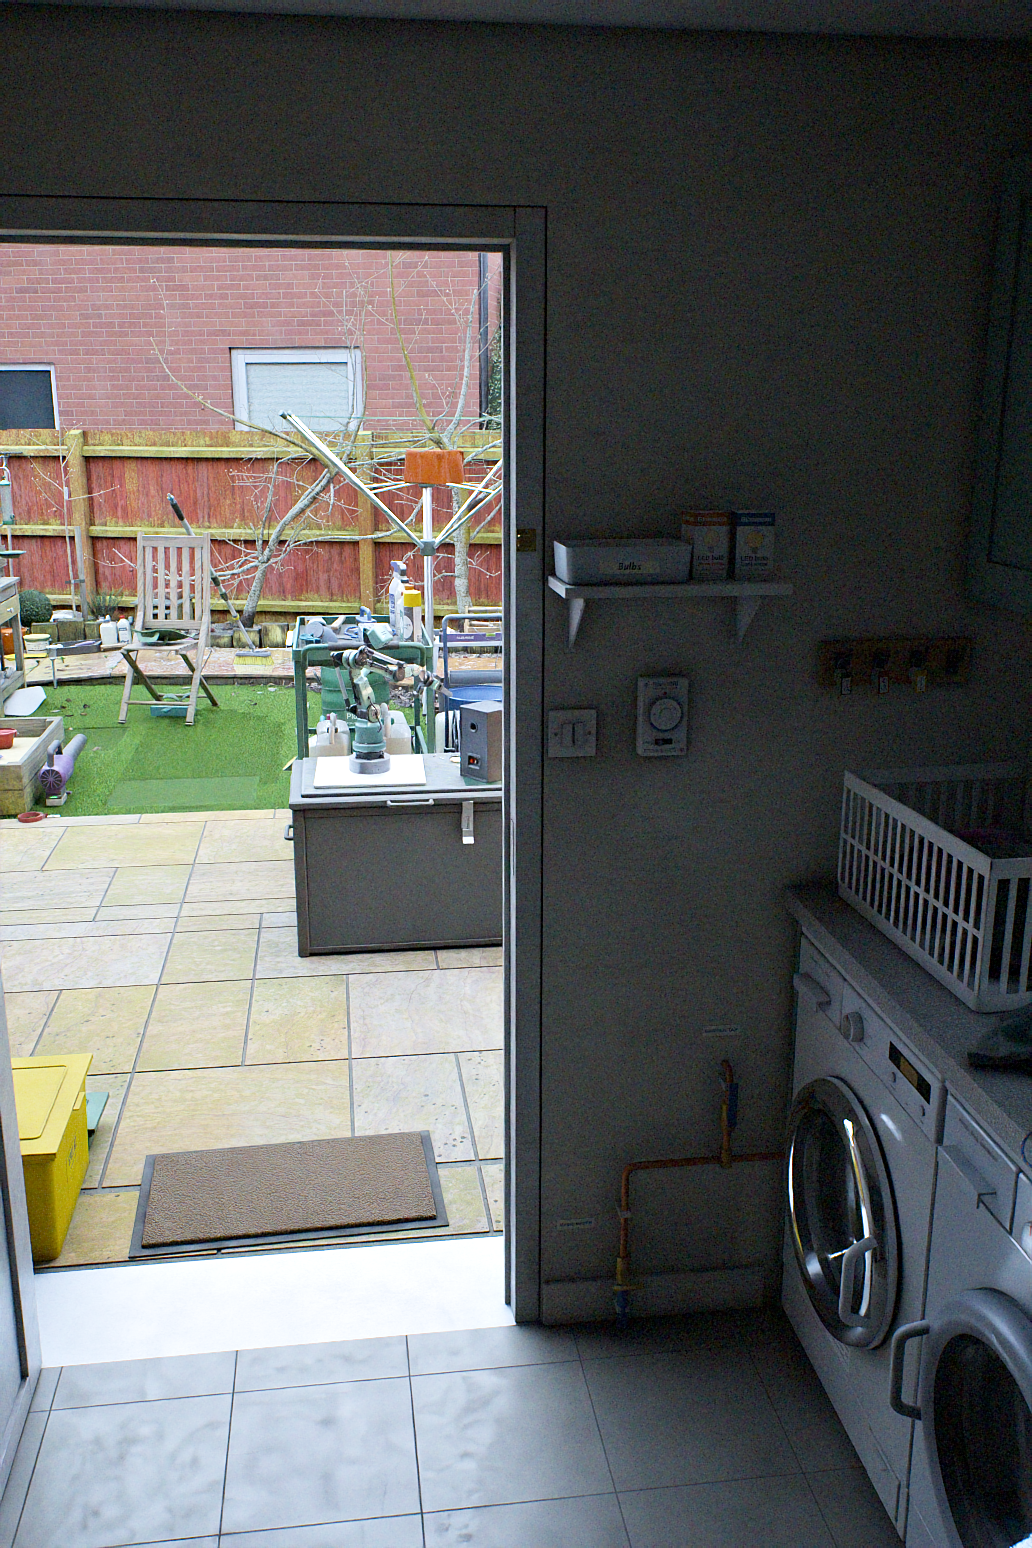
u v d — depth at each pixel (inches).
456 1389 99.24
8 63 78.87
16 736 274.47
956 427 92.06
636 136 84.46
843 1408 94.61
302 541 399.46
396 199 83.56
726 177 85.82
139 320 464.49
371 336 450.78
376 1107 139.36
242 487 421.51
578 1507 88.63
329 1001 164.45
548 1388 99.34
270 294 453.59
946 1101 77.11
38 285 468.11
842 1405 94.79
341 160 82.57
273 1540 86.10
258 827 233.34
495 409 461.43
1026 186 84.59
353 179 82.94
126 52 79.52
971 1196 71.09
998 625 96.25
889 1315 84.37
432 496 411.26
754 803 97.34
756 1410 97.19
